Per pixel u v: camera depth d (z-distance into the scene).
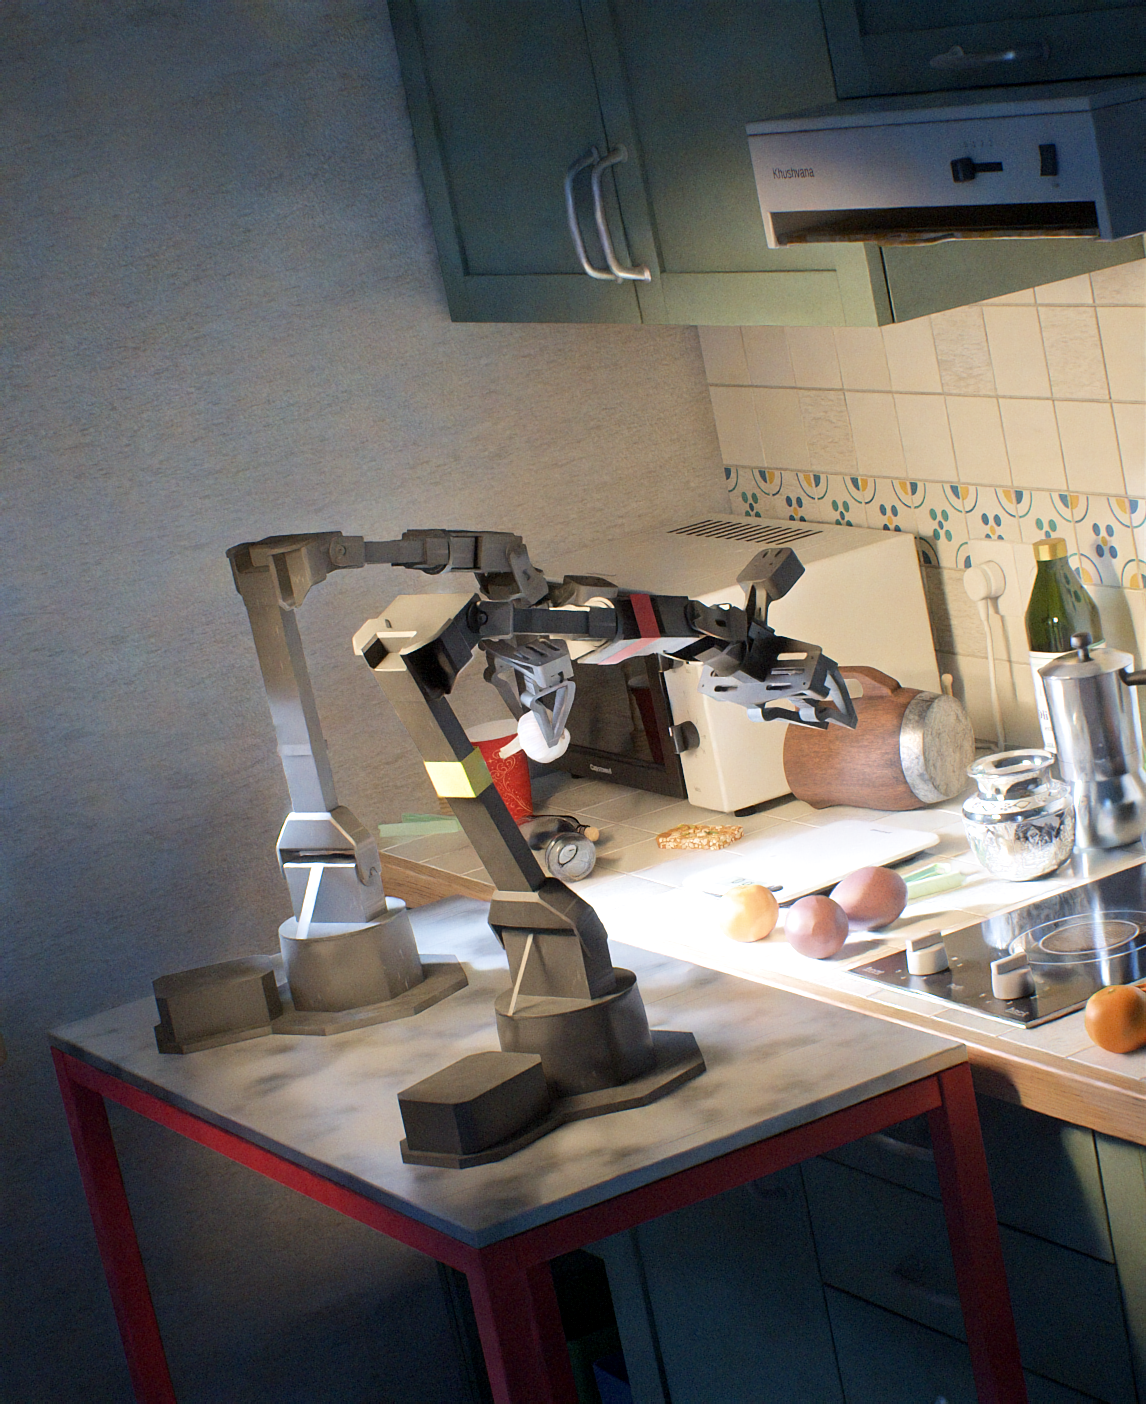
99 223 4.018
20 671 4.027
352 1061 3.309
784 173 3.301
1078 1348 3.114
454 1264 2.872
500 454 4.285
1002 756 3.559
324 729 4.212
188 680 4.124
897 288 3.446
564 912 3.047
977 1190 3.051
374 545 3.511
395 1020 3.409
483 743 4.097
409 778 4.270
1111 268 3.637
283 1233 4.250
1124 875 3.458
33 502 4.014
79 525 4.043
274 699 3.437
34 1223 4.099
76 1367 4.140
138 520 4.076
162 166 4.047
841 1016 3.163
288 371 4.145
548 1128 3.011
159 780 4.120
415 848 4.116
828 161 3.232
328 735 4.215
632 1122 2.996
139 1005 3.628
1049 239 3.525
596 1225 2.873
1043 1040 3.056
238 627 4.147
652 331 4.366
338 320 4.169
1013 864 3.496
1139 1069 2.939
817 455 4.223
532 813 4.150
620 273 3.776
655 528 4.352
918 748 3.783
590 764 4.177
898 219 3.279
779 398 4.262
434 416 4.239
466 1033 3.326
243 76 4.082
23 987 4.065
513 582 3.701
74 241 4.006
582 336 4.322
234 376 4.114
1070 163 2.925
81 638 4.058
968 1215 3.049
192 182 4.066
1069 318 3.722
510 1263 2.836
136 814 4.110
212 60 4.062
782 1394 3.650
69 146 3.992
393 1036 3.361
